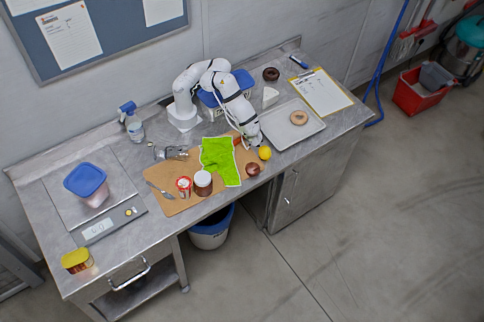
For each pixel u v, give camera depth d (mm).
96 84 1714
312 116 2056
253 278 2474
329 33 2492
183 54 1889
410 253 2596
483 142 3144
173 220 1705
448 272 2530
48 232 1659
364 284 2471
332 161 2266
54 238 1644
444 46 3666
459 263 2566
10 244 2125
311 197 2520
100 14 1470
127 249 1626
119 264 1589
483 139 3161
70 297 1536
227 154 1862
